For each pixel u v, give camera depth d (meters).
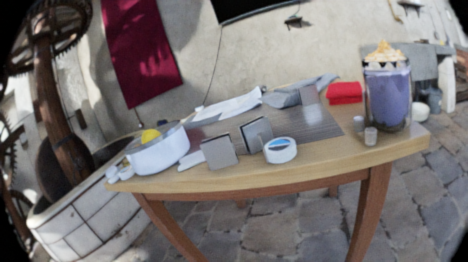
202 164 0.331
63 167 1.236
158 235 1.098
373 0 1.174
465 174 0.327
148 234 1.125
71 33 1.308
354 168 0.208
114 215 0.994
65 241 0.595
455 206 0.287
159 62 2.068
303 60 1.749
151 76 2.181
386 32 1.299
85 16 1.274
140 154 0.327
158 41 1.944
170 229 0.511
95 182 0.906
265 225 0.967
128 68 2.210
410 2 0.834
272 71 1.884
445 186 0.465
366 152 0.196
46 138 1.165
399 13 1.097
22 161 1.123
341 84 0.405
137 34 1.951
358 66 1.597
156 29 1.876
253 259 0.767
